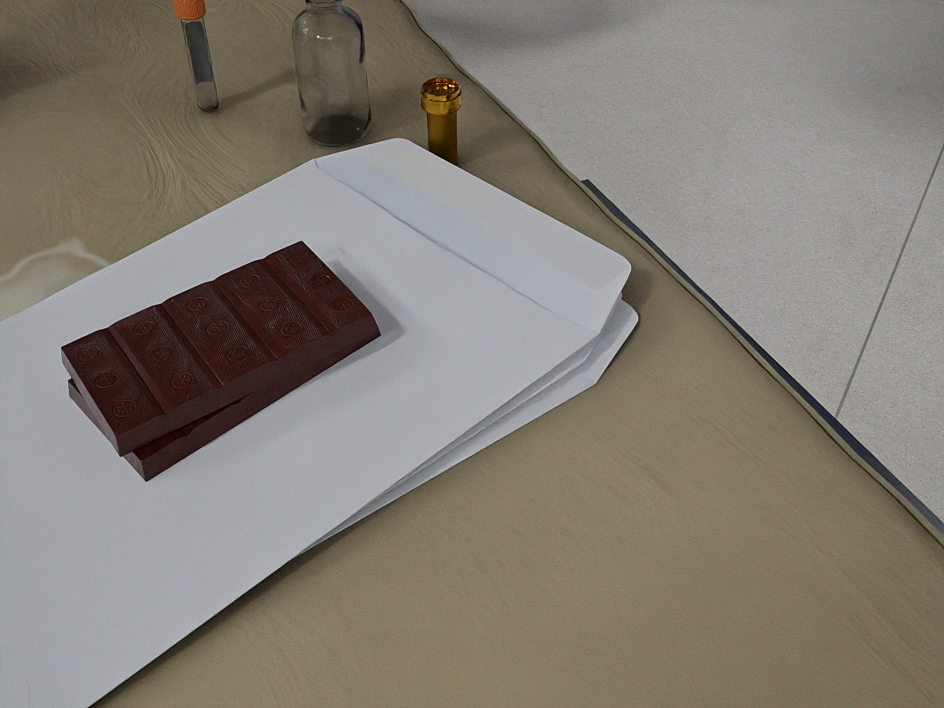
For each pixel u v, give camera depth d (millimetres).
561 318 504
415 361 487
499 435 470
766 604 407
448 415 465
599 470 456
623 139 2266
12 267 561
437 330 500
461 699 380
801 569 419
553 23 2654
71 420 471
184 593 406
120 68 716
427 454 450
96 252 569
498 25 2649
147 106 680
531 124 2312
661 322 524
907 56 2517
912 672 386
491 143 643
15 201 605
